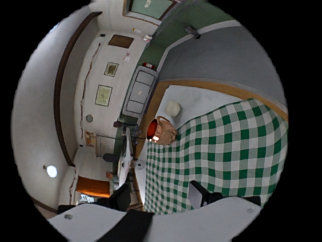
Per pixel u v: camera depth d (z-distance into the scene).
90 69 1.769
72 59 0.940
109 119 2.912
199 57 0.915
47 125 0.857
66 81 1.213
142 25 0.954
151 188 0.374
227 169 0.109
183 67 1.345
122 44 1.632
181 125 0.293
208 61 0.758
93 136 2.719
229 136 0.127
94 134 2.983
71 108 2.033
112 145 3.518
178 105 0.282
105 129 3.049
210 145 0.172
